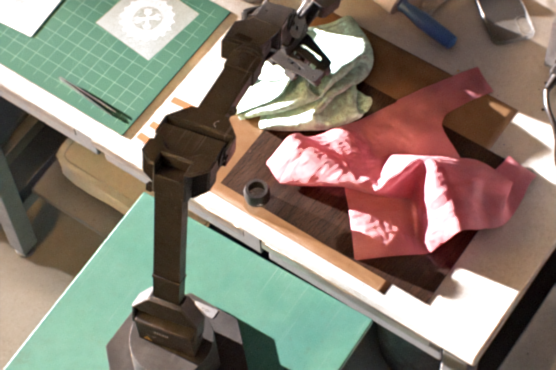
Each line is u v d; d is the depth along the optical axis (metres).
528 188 2.277
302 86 2.329
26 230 3.189
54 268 3.253
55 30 2.467
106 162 3.070
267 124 2.339
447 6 2.463
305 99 2.328
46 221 3.316
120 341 2.204
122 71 2.418
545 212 2.254
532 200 2.266
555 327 2.264
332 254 2.232
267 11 2.101
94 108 2.382
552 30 2.259
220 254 2.283
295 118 2.333
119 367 2.182
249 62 2.025
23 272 3.251
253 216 2.271
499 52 2.411
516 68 2.393
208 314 2.221
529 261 2.213
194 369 2.099
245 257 2.278
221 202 2.287
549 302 2.286
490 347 2.899
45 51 2.445
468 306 2.179
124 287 2.260
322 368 2.178
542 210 2.256
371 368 2.886
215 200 2.289
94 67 2.424
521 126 2.336
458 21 2.446
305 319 2.220
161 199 1.899
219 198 2.290
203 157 1.875
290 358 2.189
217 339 2.199
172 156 1.874
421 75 2.393
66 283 3.233
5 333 3.176
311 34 2.438
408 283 2.201
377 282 2.205
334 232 2.251
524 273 2.203
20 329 3.180
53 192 3.122
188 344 2.072
